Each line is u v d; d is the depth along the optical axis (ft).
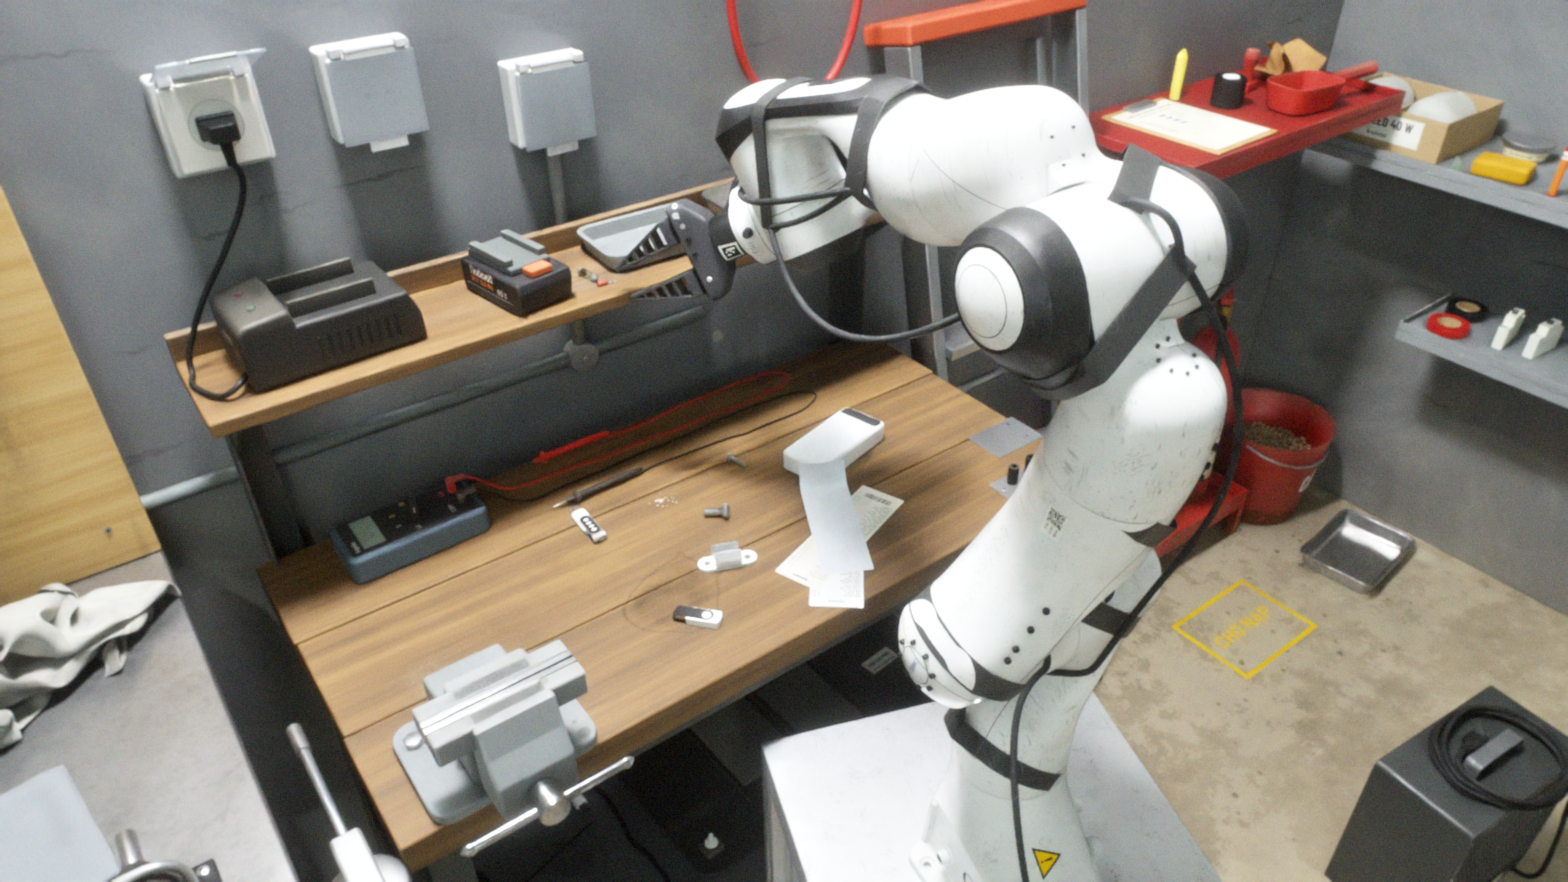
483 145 4.186
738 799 5.059
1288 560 8.127
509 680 3.156
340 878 3.156
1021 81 5.827
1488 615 7.628
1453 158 6.549
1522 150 6.428
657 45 4.435
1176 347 2.350
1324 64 7.594
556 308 4.035
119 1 3.284
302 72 3.682
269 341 3.490
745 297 5.353
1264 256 8.351
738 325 5.410
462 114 4.081
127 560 3.966
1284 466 7.991
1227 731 6.808
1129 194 2.260
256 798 3.122
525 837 5.052
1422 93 7.019
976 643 2.779
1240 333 8.700
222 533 4.274
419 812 3.272
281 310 3.485
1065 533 2.567
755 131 3.228
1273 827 6.233
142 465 3.965
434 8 3.844
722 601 4.017
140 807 3.099
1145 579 3.040
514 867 4.924
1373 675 7.179
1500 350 6.866
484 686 3.138
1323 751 6.672
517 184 4.346
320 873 5.415
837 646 5.860
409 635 3.889
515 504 4.506
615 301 4.134
